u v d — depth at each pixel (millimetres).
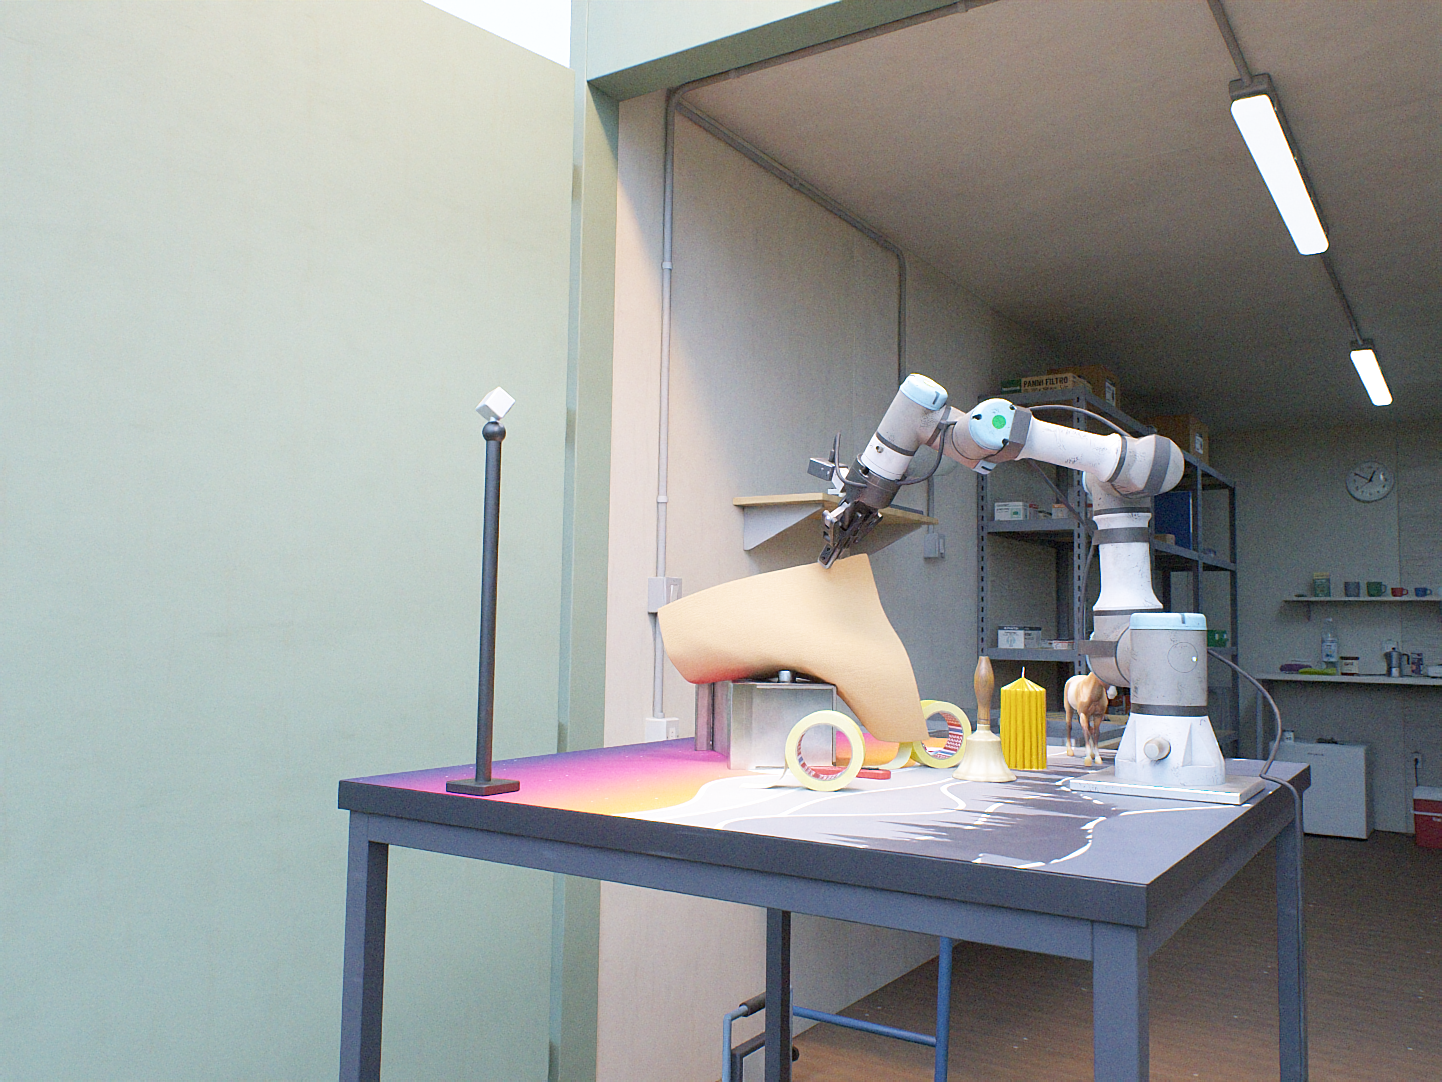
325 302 2024
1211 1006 3489
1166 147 3074
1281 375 5721
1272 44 2531
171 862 1801
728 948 2908
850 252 3575
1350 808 6395
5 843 1638
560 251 2410
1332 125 2925
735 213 3026
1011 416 1460
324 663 1997
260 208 1945
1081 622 1629
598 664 2506
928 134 3019
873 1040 3150
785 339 3227
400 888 2086
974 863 973
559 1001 2382
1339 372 5635
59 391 1711
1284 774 1633
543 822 1229
